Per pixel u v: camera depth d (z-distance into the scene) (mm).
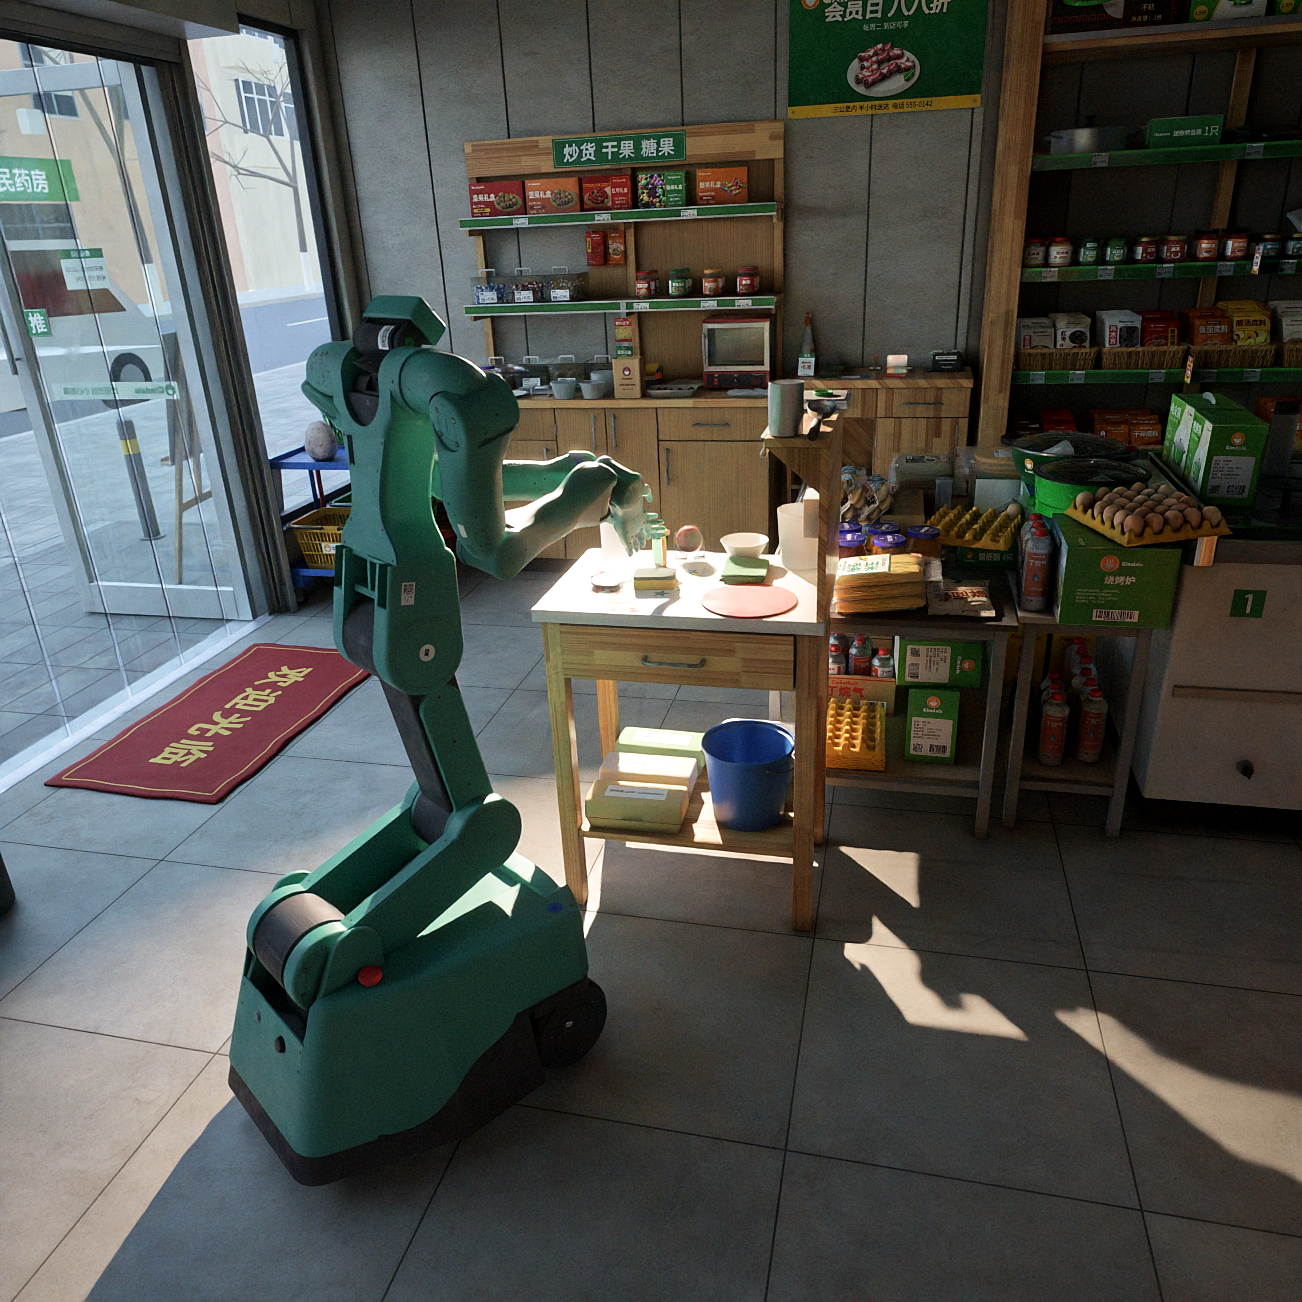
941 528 2811
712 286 4446
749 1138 1861
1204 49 3813
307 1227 1735
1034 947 2303
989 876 2553
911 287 4502
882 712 2935
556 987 1898
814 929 2395
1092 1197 1719
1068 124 4122
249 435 4287
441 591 1700
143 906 2599
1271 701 2489
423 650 1706
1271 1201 1698
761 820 2383
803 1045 2063
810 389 4419
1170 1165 1769
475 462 1491
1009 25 3939
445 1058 1778
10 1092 2044
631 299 4626
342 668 3955
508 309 4677
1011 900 2462
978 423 4548
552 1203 1756
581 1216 1730
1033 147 4182
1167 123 3709
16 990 2326
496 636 4208
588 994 2002
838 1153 1823
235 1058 1918
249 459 4332
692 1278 1620
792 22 4205
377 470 1619
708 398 4377
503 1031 1841
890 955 2300
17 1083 2065
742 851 2350
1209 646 2480
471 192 4631
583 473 1863
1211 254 3812
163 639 4352
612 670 2219
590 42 4420
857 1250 1651
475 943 1827
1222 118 3654
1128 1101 1899
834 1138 1853
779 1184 1770
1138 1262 1611
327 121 4771
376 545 1669
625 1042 2093
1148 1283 1579
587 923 2454
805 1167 1799
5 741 3513
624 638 2180
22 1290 1653
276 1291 1632
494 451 1502
